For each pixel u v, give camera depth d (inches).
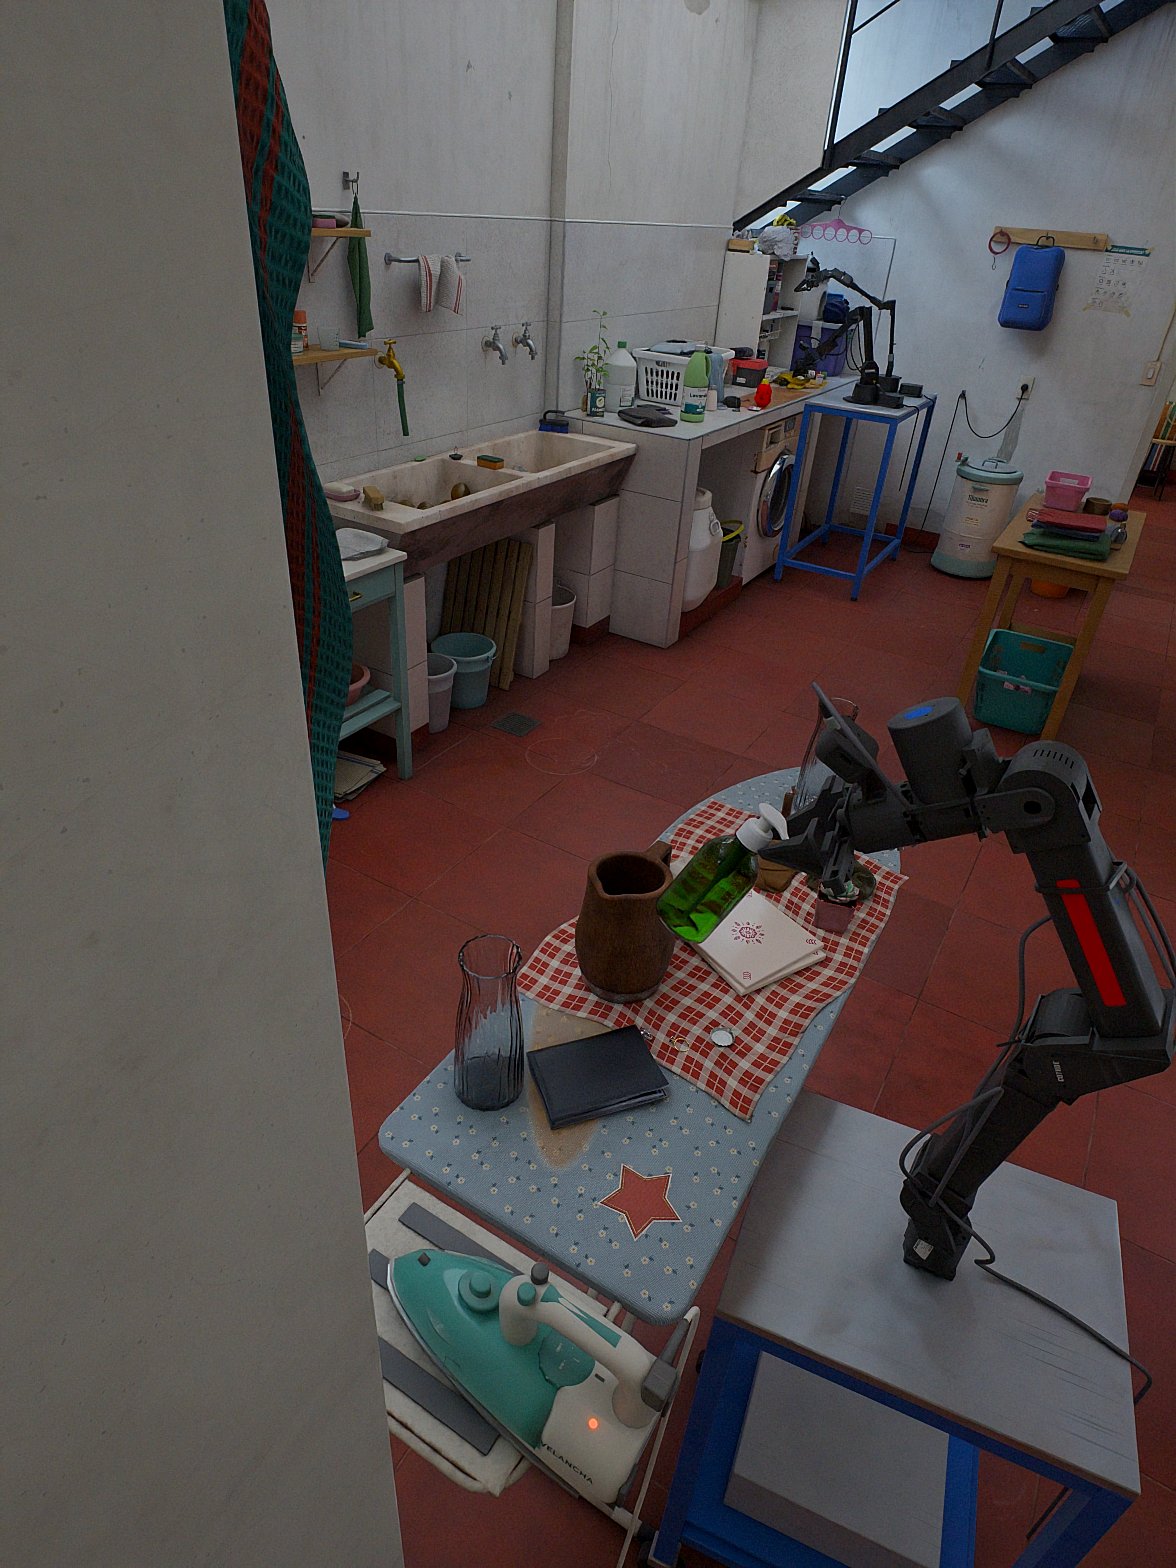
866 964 100.48
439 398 135.94
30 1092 9.83
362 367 121.27
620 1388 28.71
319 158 105.84
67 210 7.35
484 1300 31.14
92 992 10.11
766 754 137.95
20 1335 10.84
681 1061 44.08
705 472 188.64
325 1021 14.14
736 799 64.17
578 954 46.76
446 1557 54.64
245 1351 15.26
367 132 110.30
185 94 7.85
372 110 109.90
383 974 94.54
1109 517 149.61
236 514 9.69
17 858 8.81
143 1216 12.02
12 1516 11.73
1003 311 193.70
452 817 118.91
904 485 226.63
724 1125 41.29
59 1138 10.38
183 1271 13.12
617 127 147.40
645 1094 41.69
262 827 11.56
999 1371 36.81
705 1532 49.82
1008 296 192.13
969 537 207.81
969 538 207.95
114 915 10.03
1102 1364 37.30
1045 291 188.83
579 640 166.91
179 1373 13.85
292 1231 15.30
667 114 158.24
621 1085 41.62
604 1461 28.37
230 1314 14.52
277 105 10.69
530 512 135.98
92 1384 12.23
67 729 8.82
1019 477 201.29
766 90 178.15
